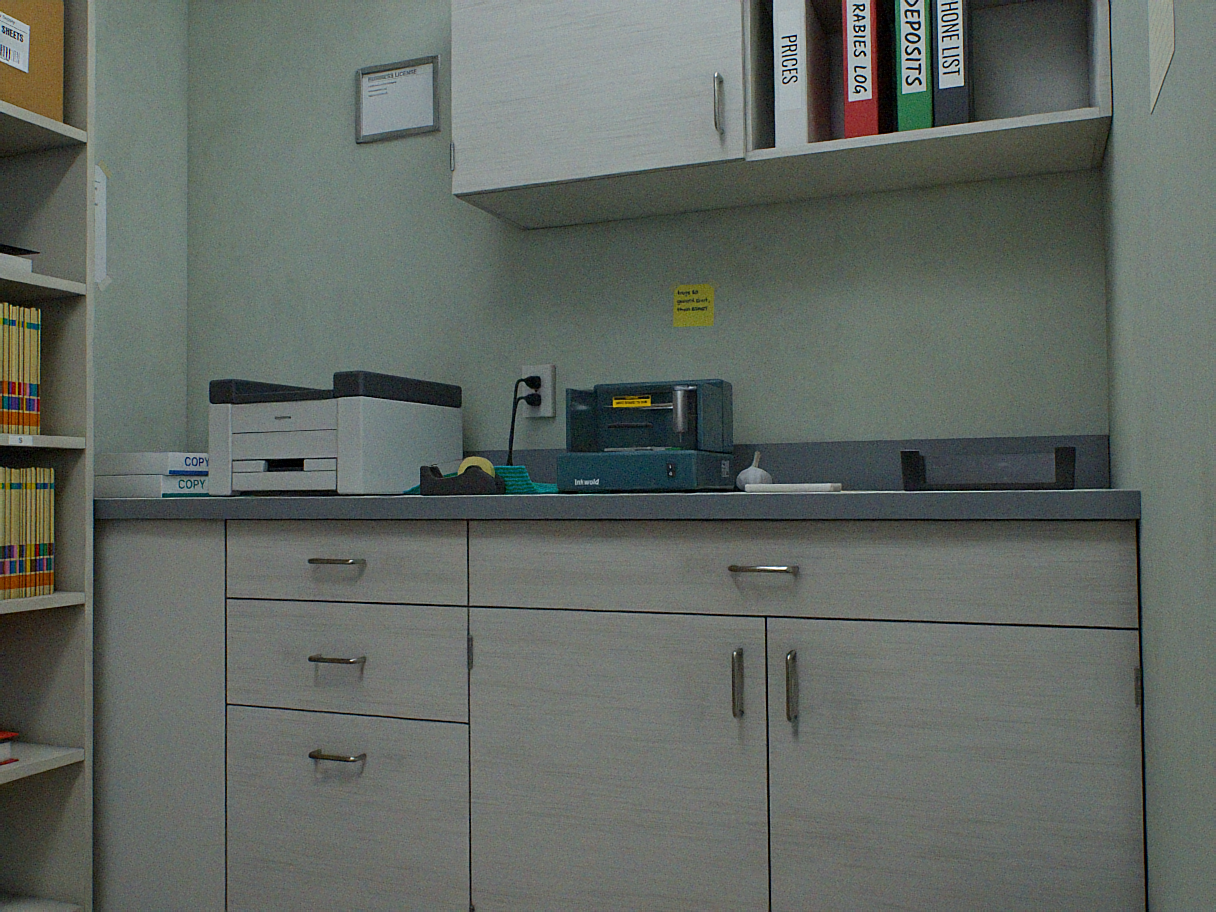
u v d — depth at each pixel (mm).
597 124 2052
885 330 2169
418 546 1898
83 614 2094
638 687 1740
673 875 1711
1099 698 1490
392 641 1913
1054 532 1517
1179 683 1095
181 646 2092
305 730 1977
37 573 2026
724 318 2293
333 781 1952
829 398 2207
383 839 1910
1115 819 1479
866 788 1604
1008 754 1532
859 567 1615
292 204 2717
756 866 1662
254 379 2748
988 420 2092
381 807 1913
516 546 1827
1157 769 1315
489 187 2135
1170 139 1067
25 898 2115
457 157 2163
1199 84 883
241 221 2776
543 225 2424
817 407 2215
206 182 2821
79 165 2127
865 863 1601
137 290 2678
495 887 1826
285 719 1994
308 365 2687
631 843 1738
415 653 1895
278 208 2733
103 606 2168
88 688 2096
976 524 1555
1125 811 1475
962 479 1991
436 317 2554
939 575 1573
